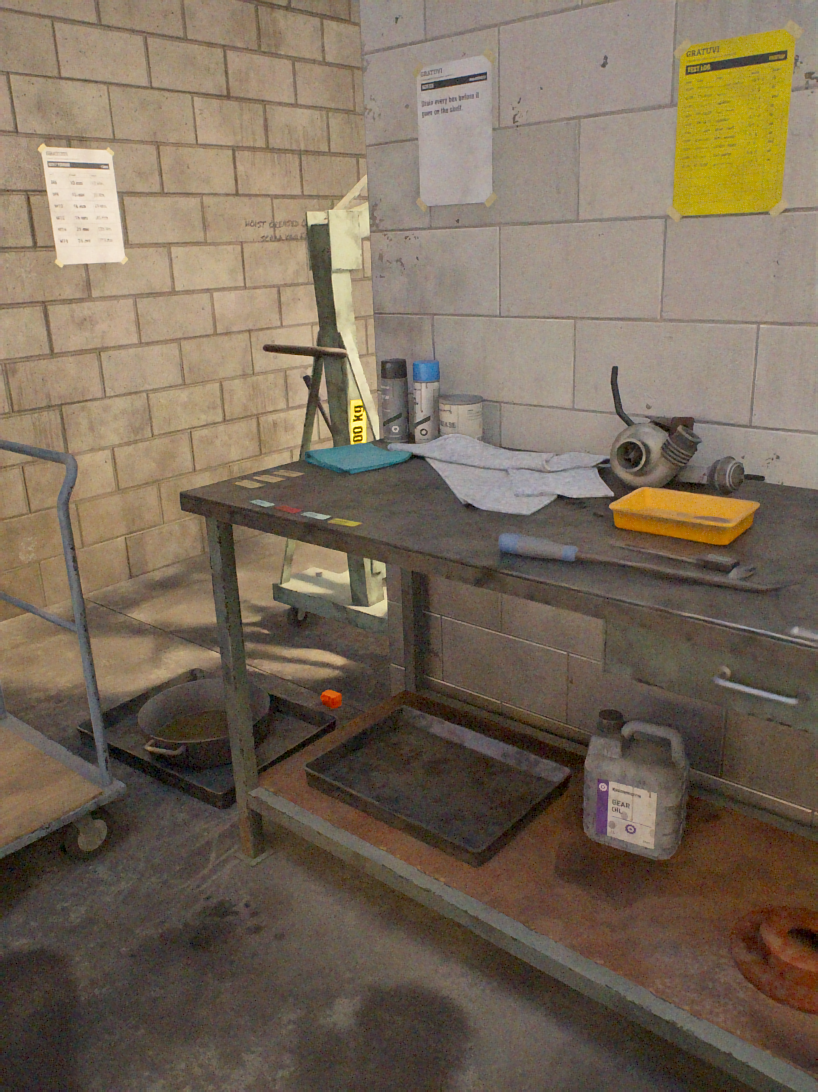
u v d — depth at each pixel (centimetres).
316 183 441.5
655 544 143.9
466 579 140.9
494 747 215.6
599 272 190.5
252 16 397.0
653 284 183.5
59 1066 160.9
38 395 353.4
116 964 183.5
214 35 384.3
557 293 198.2
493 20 191.2
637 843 178.4
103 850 218.8
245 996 174.4
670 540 145.5
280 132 419.6
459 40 197.6
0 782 214.3
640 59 173.6
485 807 197.6
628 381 192.7
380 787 206.3
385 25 209.0
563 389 203.5
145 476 397.0
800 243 163.7
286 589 332.7
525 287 203.0
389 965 180.6
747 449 179.8
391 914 194.3
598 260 189.9
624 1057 158.5
